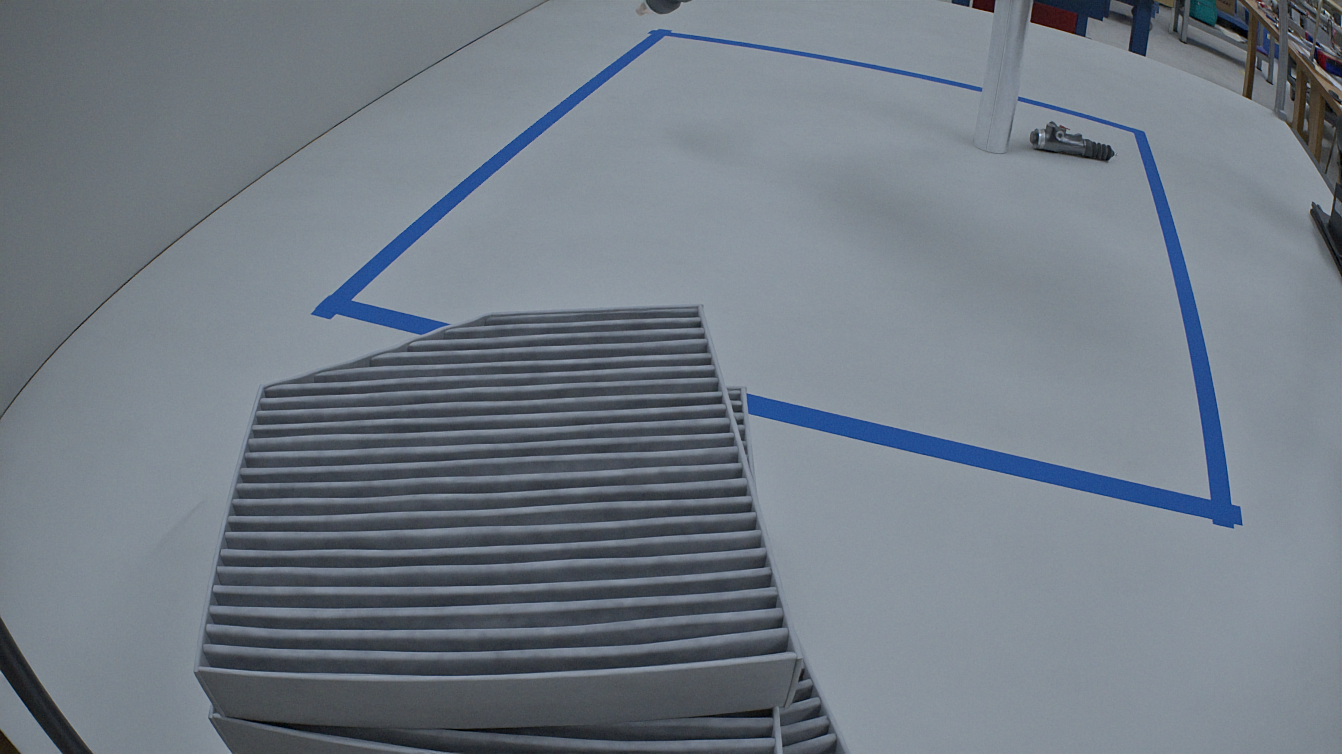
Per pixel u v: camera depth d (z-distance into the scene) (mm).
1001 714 418
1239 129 1202
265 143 849
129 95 633
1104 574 492
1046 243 808
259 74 806
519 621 296
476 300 690
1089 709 416
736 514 334
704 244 768
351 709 273
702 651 288
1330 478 553
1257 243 865
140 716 373
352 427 362
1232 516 527
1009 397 623
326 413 367
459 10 1137
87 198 618
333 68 922
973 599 480
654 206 818
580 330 425
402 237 761
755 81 1093
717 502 338
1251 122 1255
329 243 752
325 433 362
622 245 762
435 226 778
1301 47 2835
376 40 983
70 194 593
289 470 338
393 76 1040
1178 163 1020
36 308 579
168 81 680
